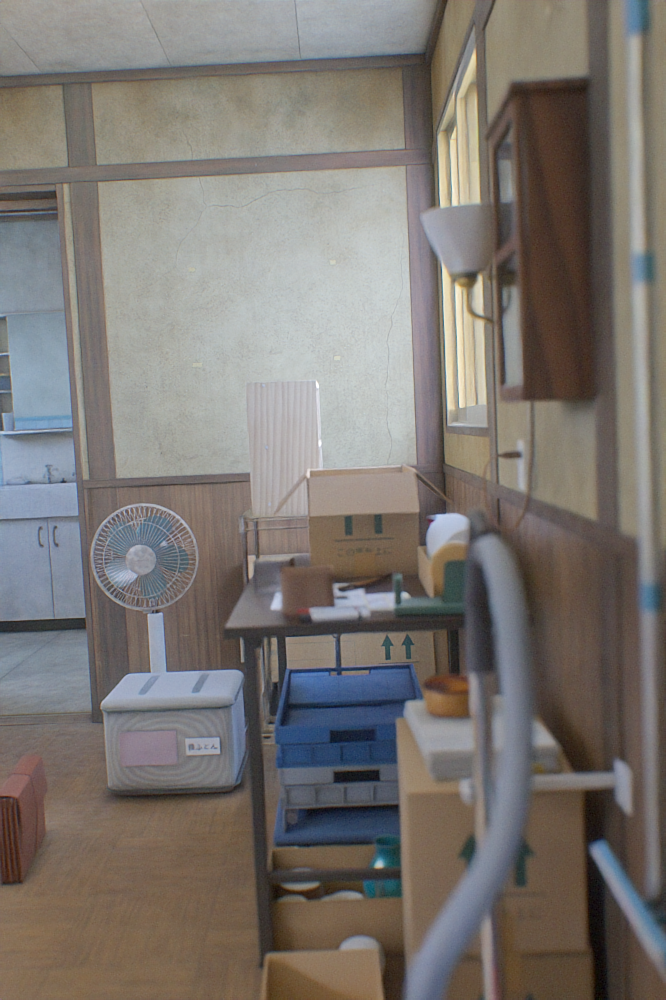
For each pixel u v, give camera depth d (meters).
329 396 3.615
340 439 3.629
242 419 3.628
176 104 3.532
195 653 3.710
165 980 1.967
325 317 3.590
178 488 3.655
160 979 1.971
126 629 3.704
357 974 1.860
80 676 4.460
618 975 1.479
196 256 3.579
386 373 3.604
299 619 1.904
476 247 1.726
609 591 1.433
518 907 1.529
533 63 1.808
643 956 1.361
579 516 1.598
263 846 1.973
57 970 2.022
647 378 1.086
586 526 1.542
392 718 2.416
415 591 2.204
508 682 1.100
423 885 1.532
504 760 1.081
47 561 5.457
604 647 1.475
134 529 3.396
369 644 3.539
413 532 2.437
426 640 3.544
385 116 3.523
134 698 2.931
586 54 1.427
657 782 1.126
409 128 3.520
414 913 1.537
